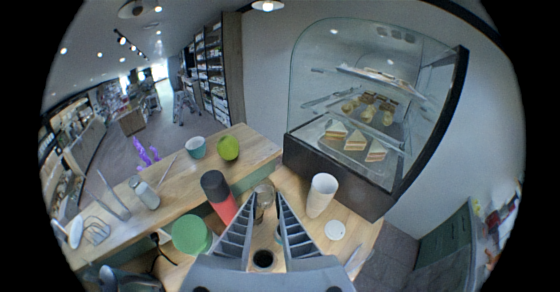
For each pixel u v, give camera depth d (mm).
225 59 1727
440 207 666
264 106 2038
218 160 534
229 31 1510
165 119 3165
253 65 1812
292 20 1079
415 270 547
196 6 982
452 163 542
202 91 3228
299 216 511
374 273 772
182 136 2484
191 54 3529
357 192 448
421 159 244
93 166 1276
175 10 857
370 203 419
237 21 1487
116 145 2066
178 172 461
